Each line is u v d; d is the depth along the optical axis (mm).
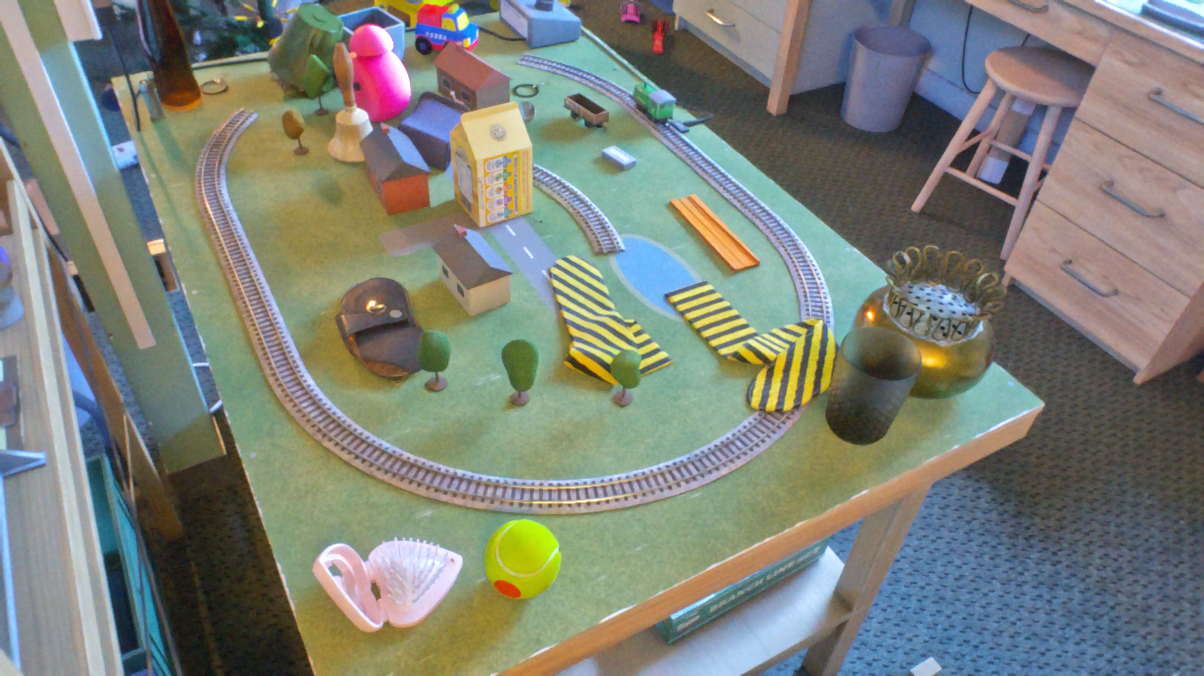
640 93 1385
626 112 1418
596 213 1195
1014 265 2239
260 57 1478
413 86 1444
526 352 888
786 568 1327
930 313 894
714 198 1248
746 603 1320
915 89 3095
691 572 799
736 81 3092
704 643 1269
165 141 1283
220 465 1670
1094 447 1909
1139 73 1820
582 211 1200
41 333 918
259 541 1628
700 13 3182
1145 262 1933
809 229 1205
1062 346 2147
